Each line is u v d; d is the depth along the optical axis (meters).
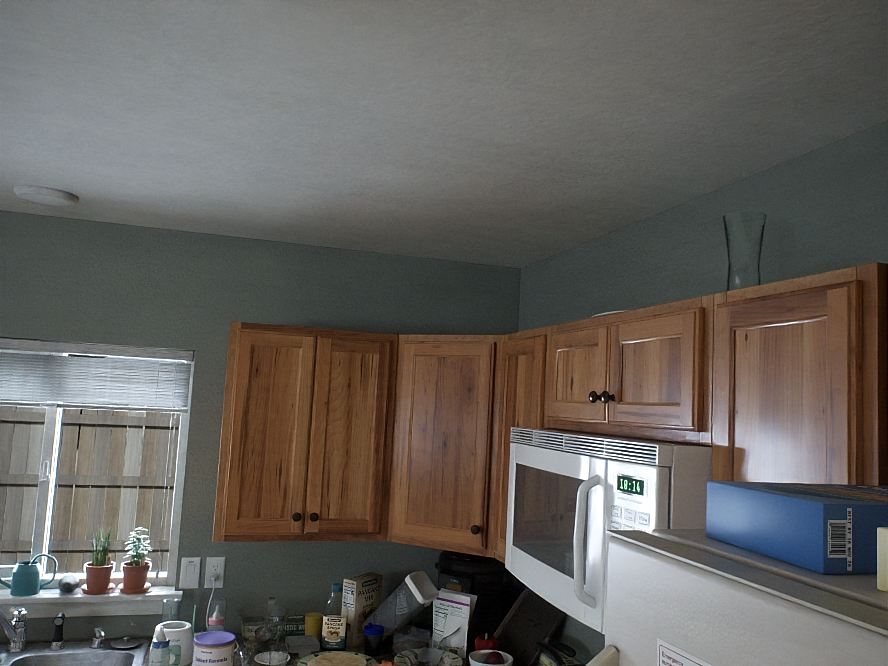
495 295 3.242
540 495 1.983
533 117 1.571
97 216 2.707
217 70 1.422
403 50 1.301
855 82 1.333
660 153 1.748
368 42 1.279
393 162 1.917
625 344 1.778
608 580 0.907
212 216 2.614
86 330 2.743
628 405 1.730
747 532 0.825
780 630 0.633
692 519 1.440
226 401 2.580
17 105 1.657
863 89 1.359
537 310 3.079
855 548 0.724
